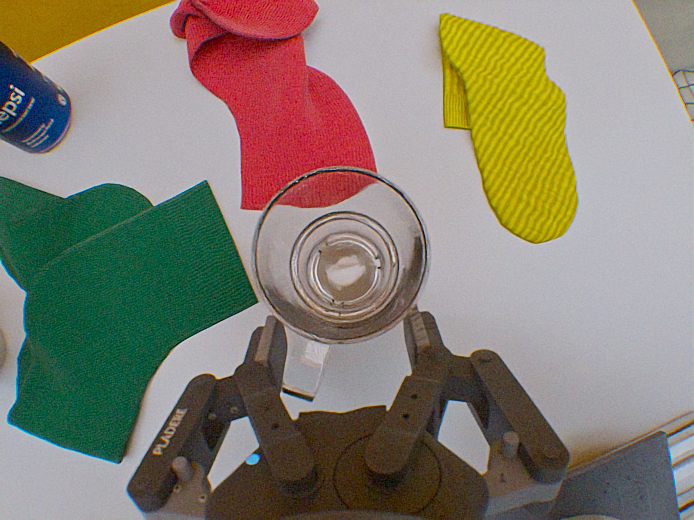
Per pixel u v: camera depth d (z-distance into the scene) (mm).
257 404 139
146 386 271
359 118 288
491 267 276
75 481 269
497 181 277
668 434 248
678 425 249
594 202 279
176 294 277
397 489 110
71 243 278
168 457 126
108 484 268
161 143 293
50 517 266
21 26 442
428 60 294
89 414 263
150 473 120
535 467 111
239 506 109
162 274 278
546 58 292
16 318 283
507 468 118
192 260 280
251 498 112
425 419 127
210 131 293
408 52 295
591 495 223
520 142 279
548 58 292
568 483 225
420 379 142
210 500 113
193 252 280
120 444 258
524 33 294
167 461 124
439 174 284
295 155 280
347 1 301
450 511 102
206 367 275
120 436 259
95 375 267
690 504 241
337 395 271
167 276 278
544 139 278
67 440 255
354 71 294
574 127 285
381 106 291
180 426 138
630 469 224
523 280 275
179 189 289
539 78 272
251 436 269
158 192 289
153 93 298
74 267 274
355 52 296
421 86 292
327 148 284
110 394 267
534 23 295
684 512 232
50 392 268
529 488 111
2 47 217
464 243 279
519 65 278
